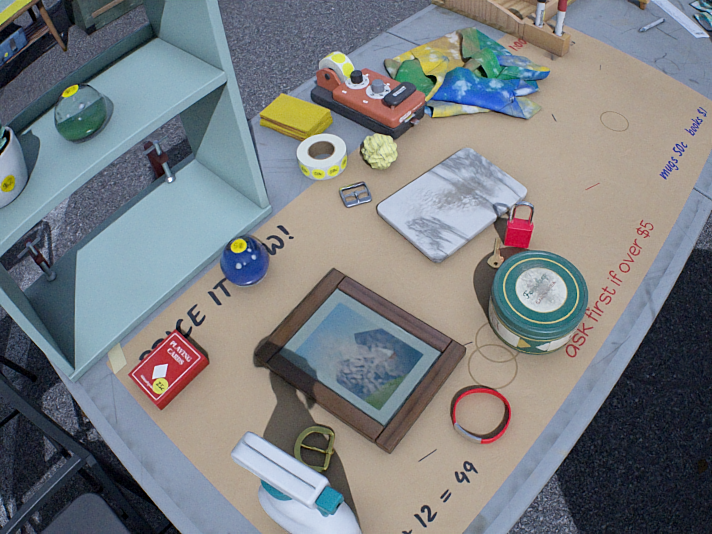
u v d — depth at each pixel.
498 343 0.736
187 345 0.736
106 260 0.835
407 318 0.747
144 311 0.777
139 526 0.779
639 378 1.456
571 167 0.915
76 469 0.847
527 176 0.907
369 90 0.973
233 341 0.759
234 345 0.755
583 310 0.686
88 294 0.799
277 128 0.991
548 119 0.989
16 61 2.779
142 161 2.080
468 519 0.604
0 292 0.558
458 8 1.209
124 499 0.806
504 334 0.719
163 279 0.808
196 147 0.908
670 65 1.098
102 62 0.696
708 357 1.467
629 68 1.085
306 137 0.967
